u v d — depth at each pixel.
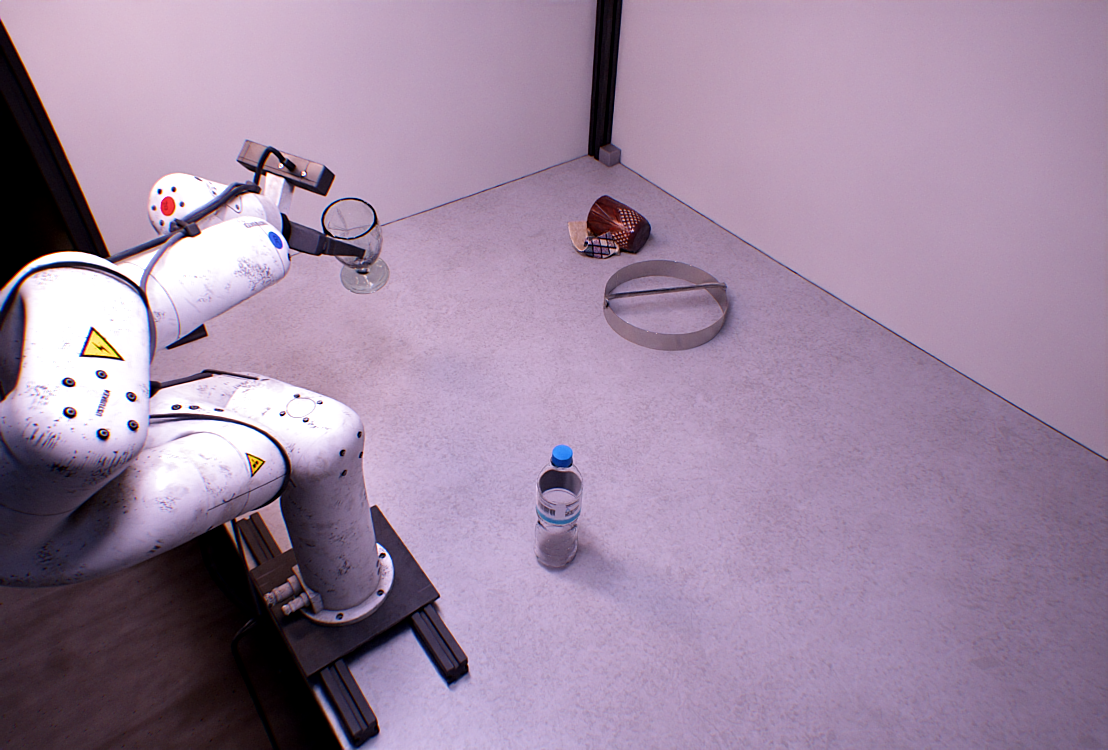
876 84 1.364
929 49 1.275
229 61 1.389
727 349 1.478
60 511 0.595
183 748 1.739
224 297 0.808
